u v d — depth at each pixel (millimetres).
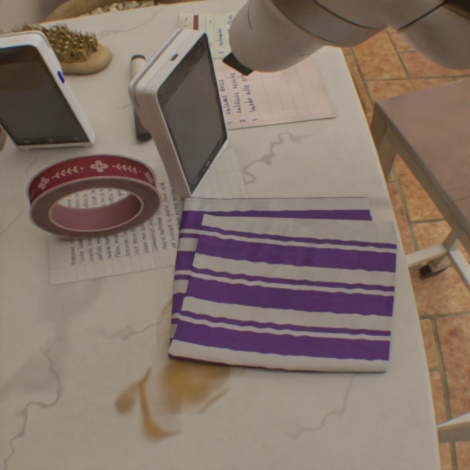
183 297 439
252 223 465
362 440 359
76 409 403
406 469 340
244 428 378
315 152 502
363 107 655
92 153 540
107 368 419
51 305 456
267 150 511
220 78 570
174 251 466
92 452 382
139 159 527
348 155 495
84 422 397
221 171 504
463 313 1251
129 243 477
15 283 473
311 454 359
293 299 424
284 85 552
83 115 510
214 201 484
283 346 402
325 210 465
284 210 471
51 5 1426
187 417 389
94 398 407
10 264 484
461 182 513
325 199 471
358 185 476
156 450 378
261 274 439
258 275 439
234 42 301
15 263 484
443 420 1117
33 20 1284
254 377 399
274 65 300
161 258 465
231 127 531
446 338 1224
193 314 427
